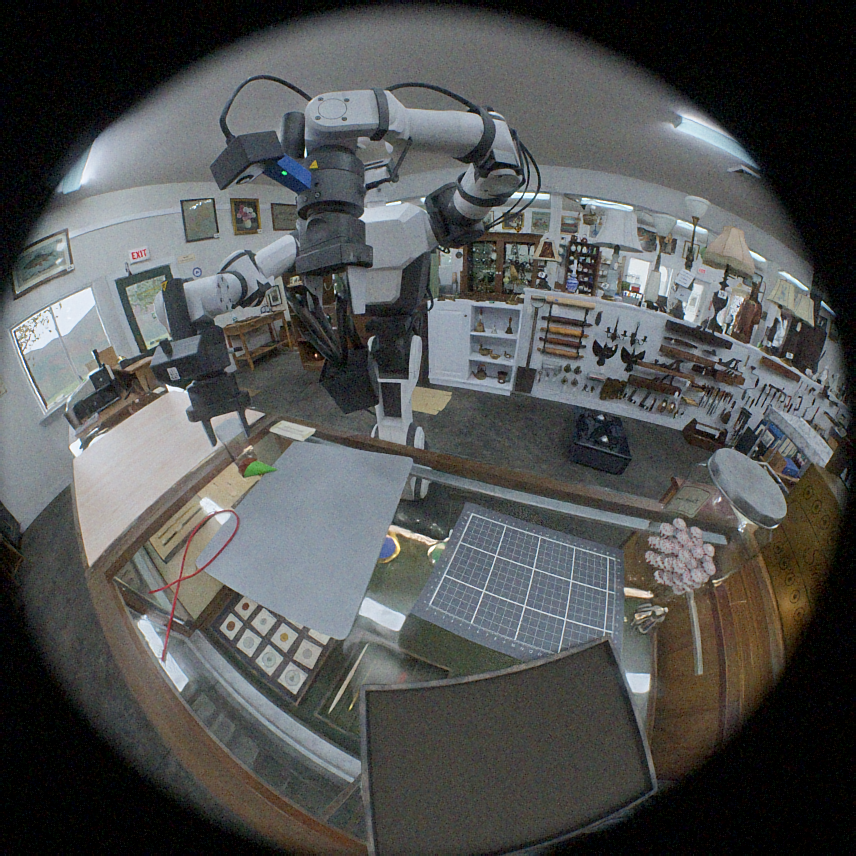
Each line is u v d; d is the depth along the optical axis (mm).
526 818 63
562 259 5658
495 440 1942
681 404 1793
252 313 3906
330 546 309
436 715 155
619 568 250
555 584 251
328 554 300
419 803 89
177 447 509
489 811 76
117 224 1364
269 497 378
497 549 297
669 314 1502
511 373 2614
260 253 489
